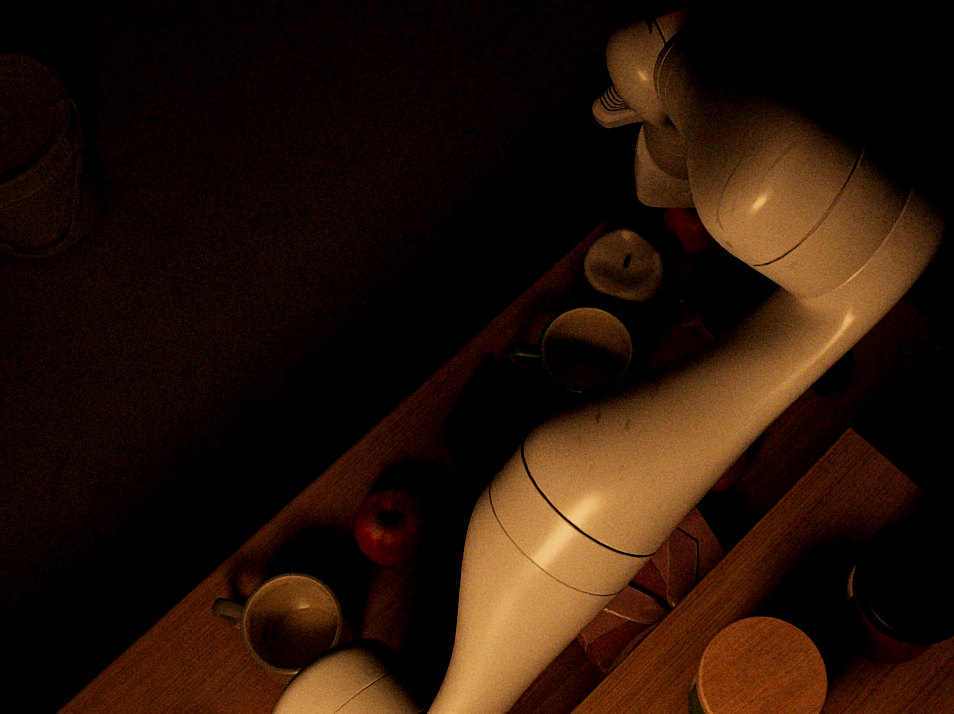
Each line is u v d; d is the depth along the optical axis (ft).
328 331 6.802
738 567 3.129
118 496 6.501
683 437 2.150
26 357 6.820
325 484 3.914
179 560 6.361
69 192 6.719
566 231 6.970
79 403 6.705
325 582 3.799
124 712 3.673
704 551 3.584
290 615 3.743
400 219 7.040
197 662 3.722
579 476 2.190
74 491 6.521
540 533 2.233
